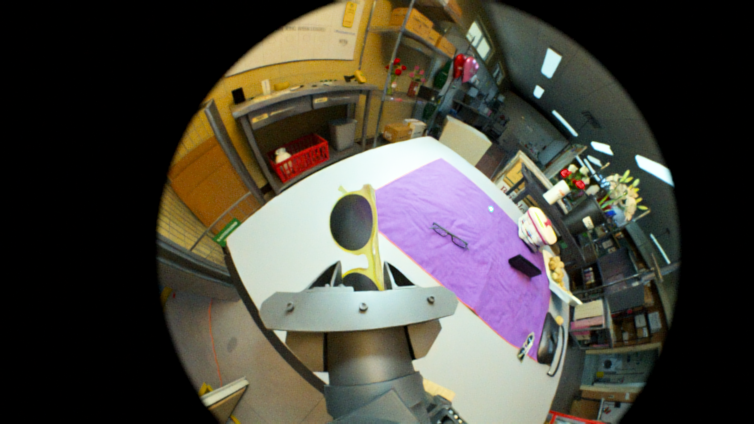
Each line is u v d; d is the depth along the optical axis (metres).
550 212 0.675
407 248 0.377
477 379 0.287
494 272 0.456
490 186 0.727
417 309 0.070
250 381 0.337
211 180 0.285
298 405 0.427
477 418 0.229
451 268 0.400
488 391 0.277
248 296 0.185
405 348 0.075
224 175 0.362
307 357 0.055
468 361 0.304
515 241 0.588
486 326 0.364
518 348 0.367
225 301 0.461
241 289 0.180
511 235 0.593
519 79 1.892
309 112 0.697
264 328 0.179
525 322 0.422
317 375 0.187
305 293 0.056
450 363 0.289
